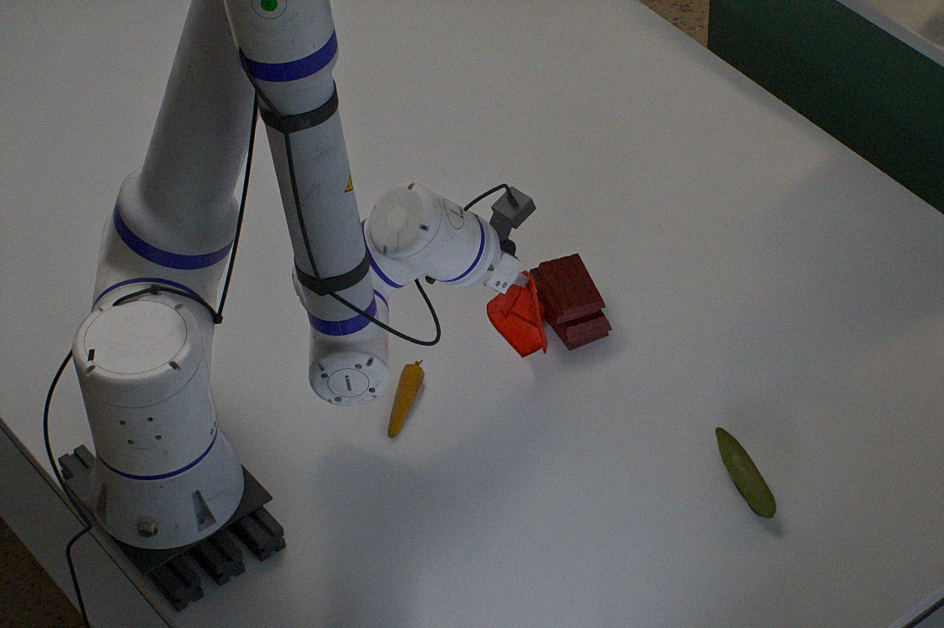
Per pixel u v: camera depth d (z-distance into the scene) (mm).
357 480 2856
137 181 2675
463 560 2754
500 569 2742
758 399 2936
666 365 2987
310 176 2435
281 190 2477
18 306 3113
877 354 2989
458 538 2780
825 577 2716
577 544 2767
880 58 3345
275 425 2931
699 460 2861
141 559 2713
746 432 2894
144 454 2628
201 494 2706
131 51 3533
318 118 2380
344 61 3495
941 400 2924
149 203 2645
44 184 3303
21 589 3703
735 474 2805
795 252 3141
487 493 2832
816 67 3485
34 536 3485
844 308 3055
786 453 2865
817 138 3321
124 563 2769
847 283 3091
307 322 3070
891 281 3091
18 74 3499
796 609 2682
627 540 2769
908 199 3215
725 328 3035
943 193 3380
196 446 2660
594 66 3465
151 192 2634
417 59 3493
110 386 2547
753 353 2998
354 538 2786
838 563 2731
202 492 2706
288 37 2280
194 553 2759
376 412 2942
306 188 2447
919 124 3346
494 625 2679
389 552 2767
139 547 2727
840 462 2851
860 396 2934
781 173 3265
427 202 2669
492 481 2847
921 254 3129
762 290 3087
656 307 3069
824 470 2842
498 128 3363
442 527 2794
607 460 2867
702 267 3125
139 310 2627
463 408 2942
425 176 3287
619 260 3141
